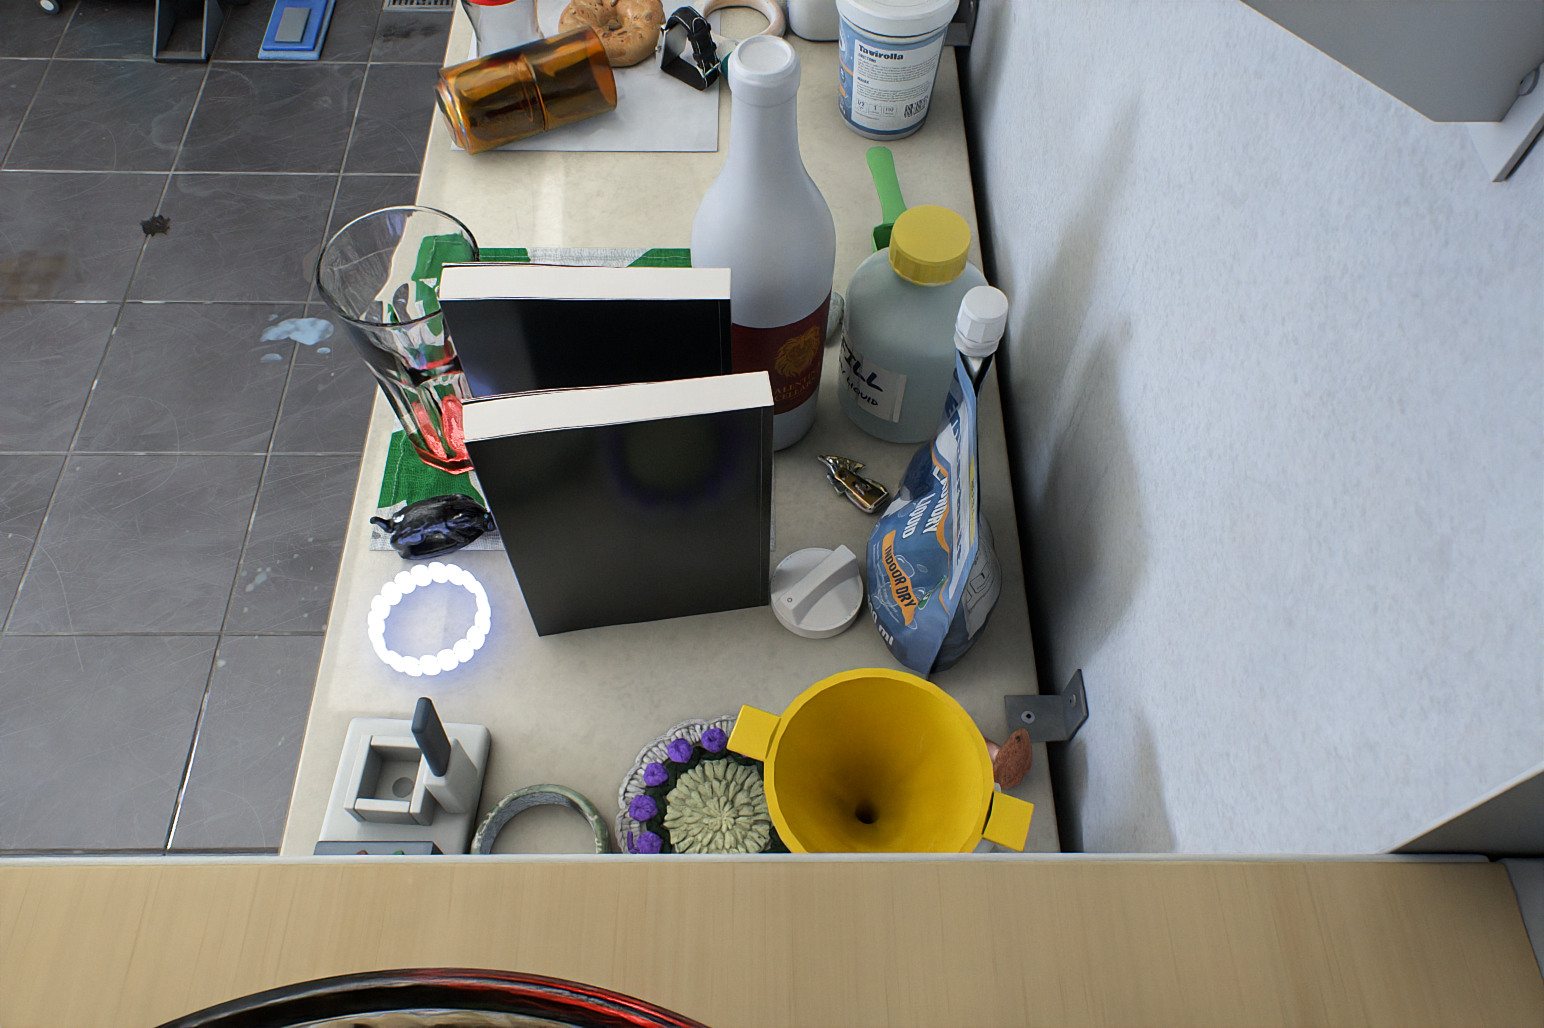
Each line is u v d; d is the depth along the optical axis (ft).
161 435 5.835
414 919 0.758
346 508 5.630
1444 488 1.011
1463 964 0.751
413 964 0.744
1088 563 2.080
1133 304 1.836
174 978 0.738
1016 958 0.749
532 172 2.949
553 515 1.915
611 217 2.873
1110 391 1.954
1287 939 0.758
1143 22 1.795
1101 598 2.002
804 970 0.744
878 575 2.241
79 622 5.306
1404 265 1.074
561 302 1.835
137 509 5.614
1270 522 1.349
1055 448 2.309
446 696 2.225
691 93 3.101
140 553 5.491
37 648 5.238
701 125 3.038
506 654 2.271
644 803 2.097
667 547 2.063
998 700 2.234
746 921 0.759
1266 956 0.752
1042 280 2.417
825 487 2.477
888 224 2.722
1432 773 1.029
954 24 3.253
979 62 3.102
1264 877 0.778
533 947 0.750
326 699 2.219
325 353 6.113
